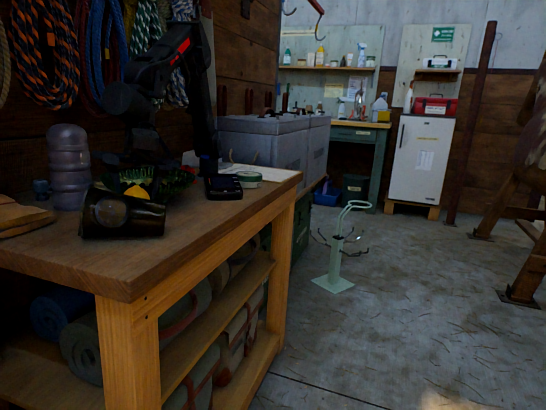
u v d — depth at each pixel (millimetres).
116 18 904
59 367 831
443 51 3604
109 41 953
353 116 3689
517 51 3414
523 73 3438
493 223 3080
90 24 853
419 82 3746
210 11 1310
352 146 4164
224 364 1208
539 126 2518
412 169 3517
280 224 1407
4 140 869
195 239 677
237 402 1184
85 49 860
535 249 2083
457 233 3263
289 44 4101
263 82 2370
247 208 902
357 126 3534
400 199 3629
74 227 700
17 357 854
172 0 1115
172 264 612
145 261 575
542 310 2052
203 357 1027
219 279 1110
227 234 851
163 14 1140
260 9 2158
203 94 986
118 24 912
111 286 524
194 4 1294
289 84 4212
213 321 1034
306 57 4073
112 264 558
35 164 947
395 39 3740
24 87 768
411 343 1700
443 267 2542
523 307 2073
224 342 1182
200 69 937
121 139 1228
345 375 1476
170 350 907
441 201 3982
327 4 3878
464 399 1387
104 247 618
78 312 909
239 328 1236
